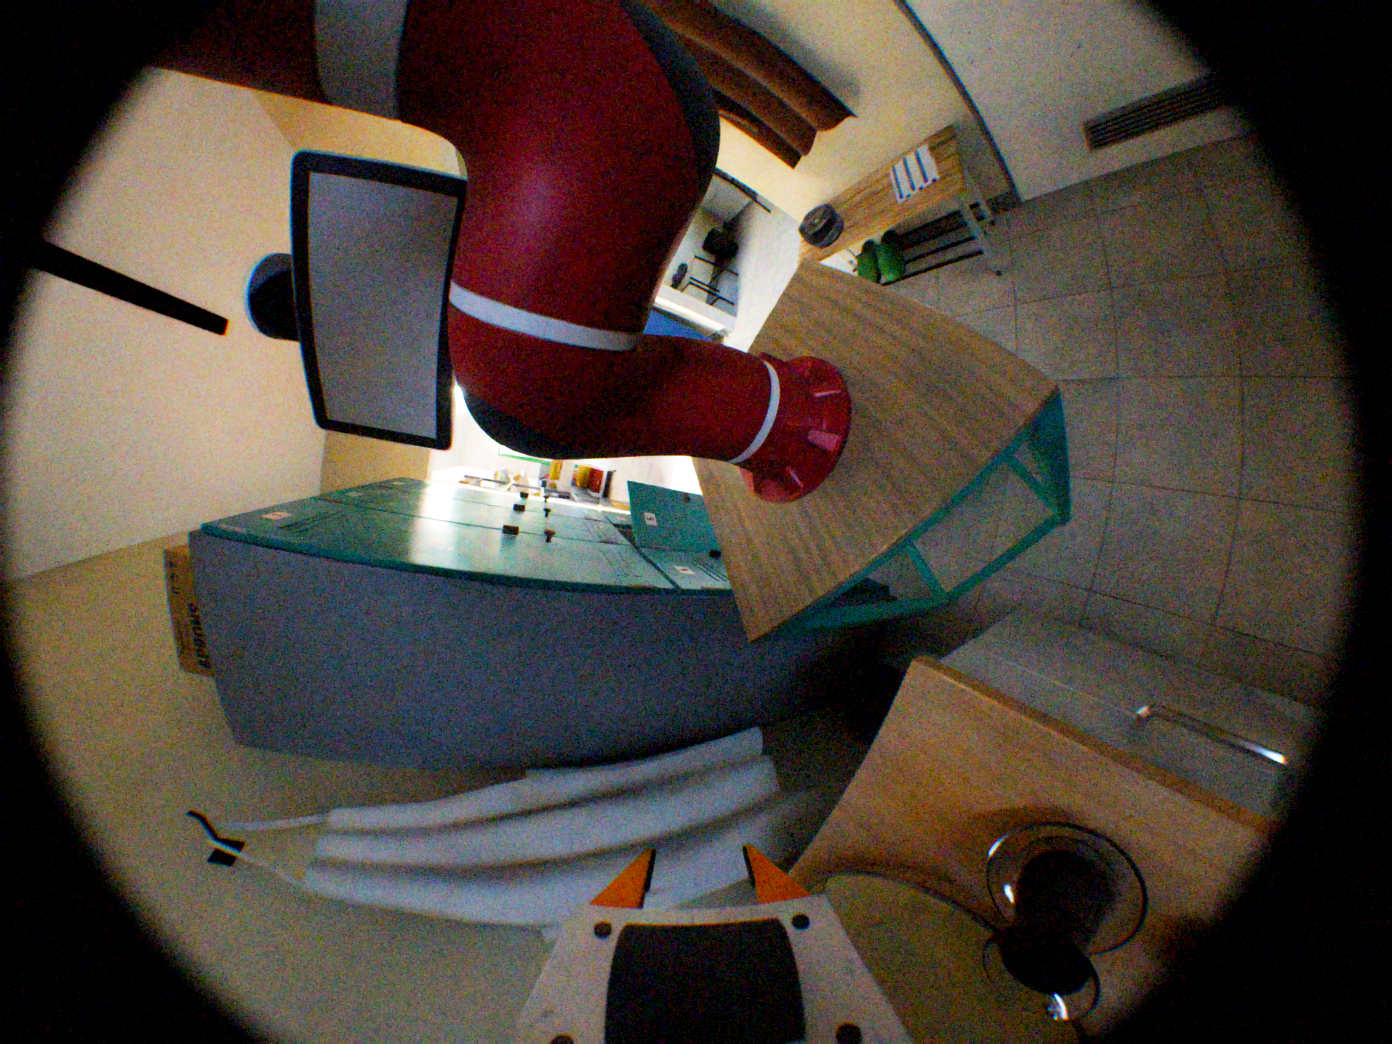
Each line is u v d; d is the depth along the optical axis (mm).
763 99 570
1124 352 414
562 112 79
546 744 520
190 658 228
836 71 454
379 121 590
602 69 69
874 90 472
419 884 202
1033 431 185
